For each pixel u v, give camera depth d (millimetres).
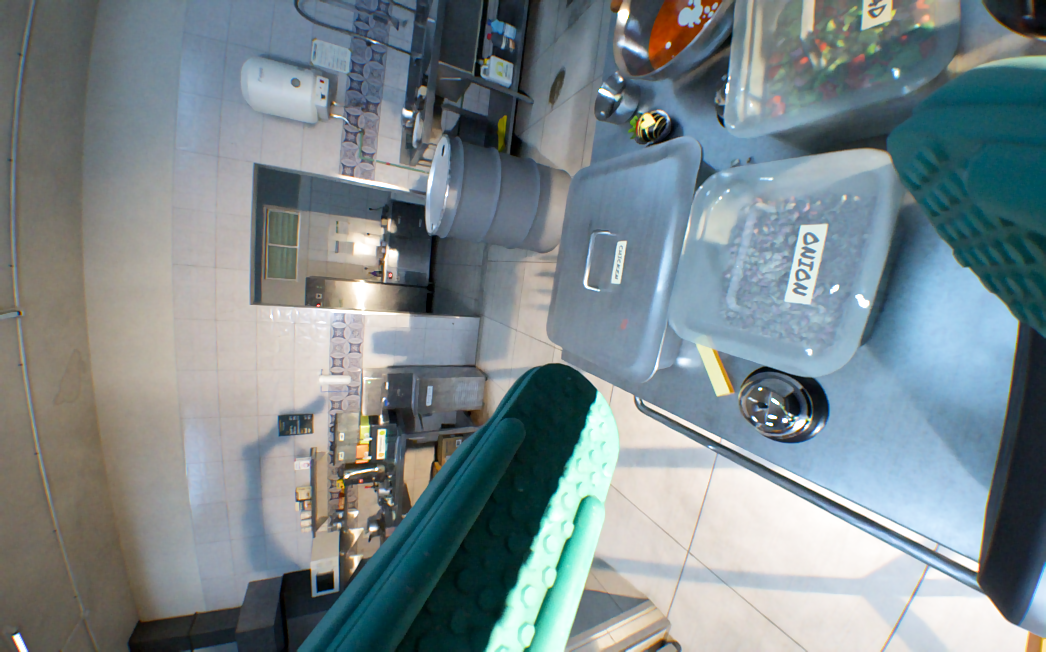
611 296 475
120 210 2155
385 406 3060
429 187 2272
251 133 2416
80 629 1897
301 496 2985
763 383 314
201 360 2568
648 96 507
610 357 471
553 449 63
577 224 555
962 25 201
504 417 60
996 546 110
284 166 2559
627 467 1614
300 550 3221
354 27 2549
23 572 1510
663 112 458
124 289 2256
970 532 199
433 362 3449
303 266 5398
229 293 2569
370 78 2684
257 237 5032
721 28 337
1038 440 101
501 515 50
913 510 232
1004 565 105
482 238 2085
